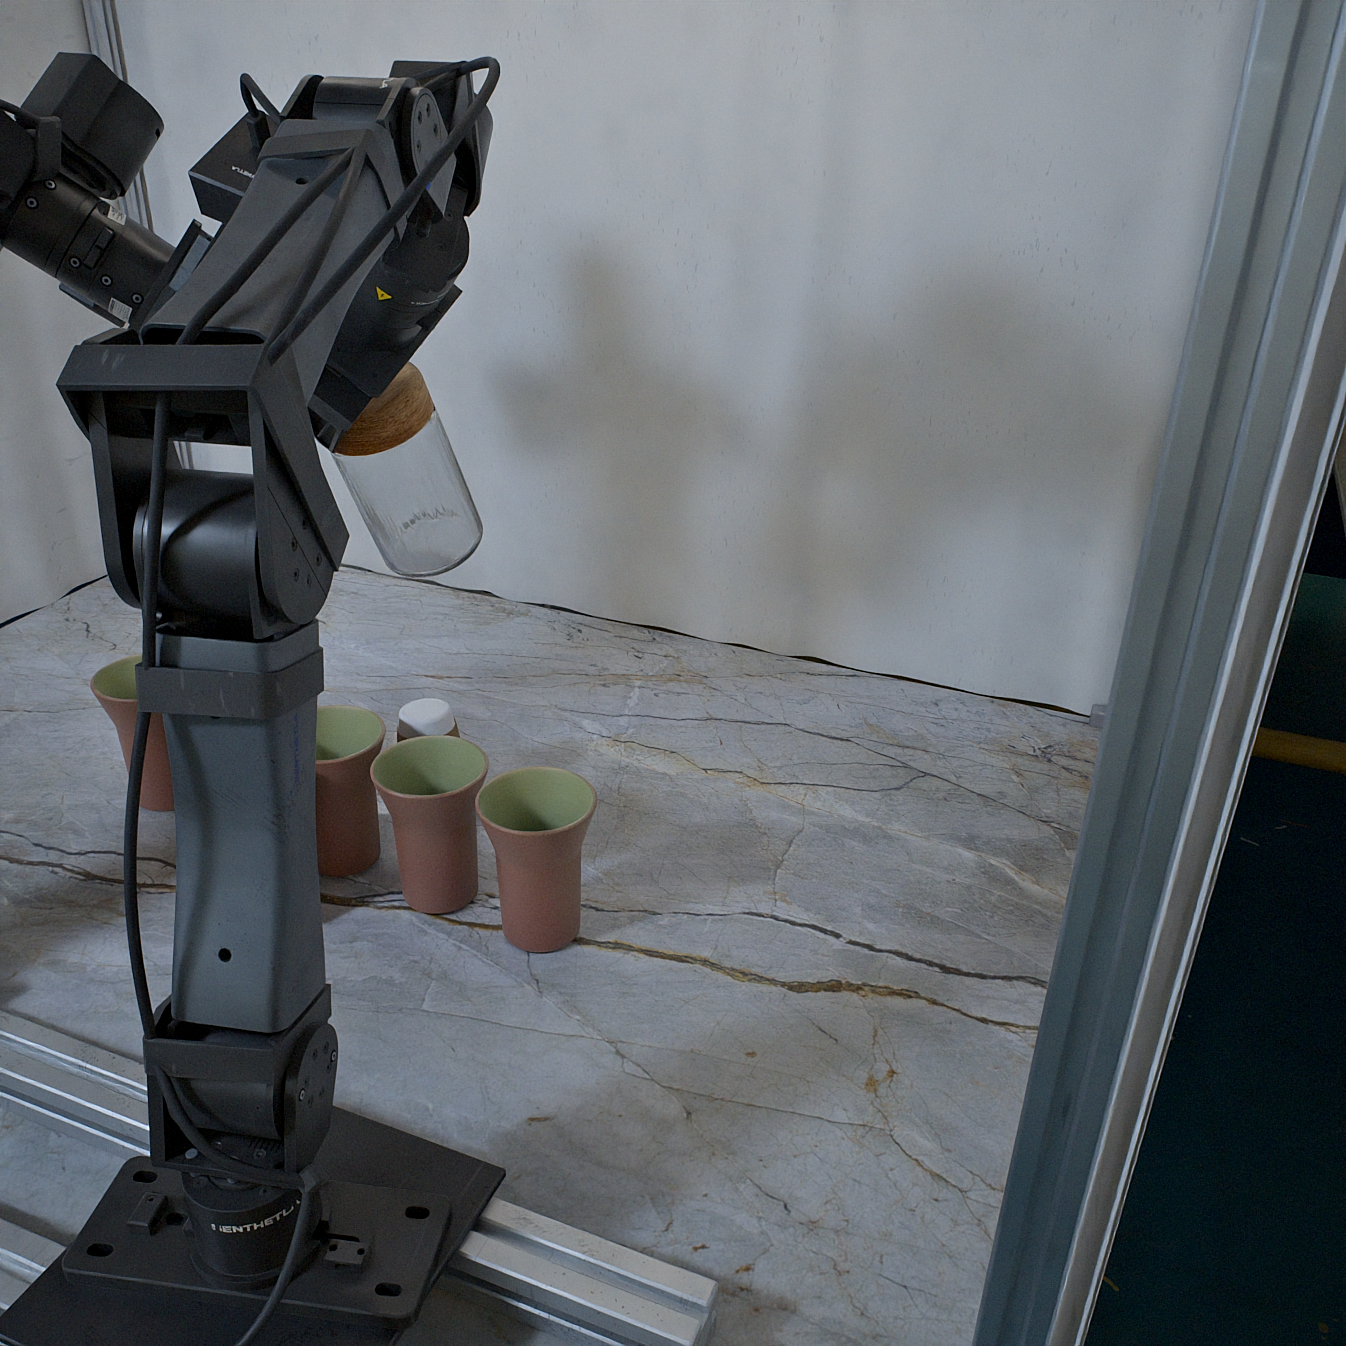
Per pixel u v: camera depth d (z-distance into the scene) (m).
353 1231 0.672
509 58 1.223
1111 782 0.267
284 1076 0.610
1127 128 1.052
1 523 1.396
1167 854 0.270
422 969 0.936
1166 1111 1.962
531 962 0.945
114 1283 0.648
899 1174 0.782
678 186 1.219
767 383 1.270
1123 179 1.070
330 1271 0.651
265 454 0.512
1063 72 1.050
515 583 1.494
